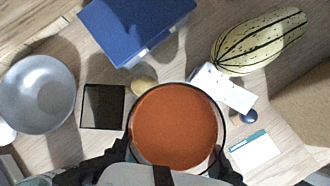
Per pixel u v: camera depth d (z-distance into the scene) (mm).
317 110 340
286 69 480
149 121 243
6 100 505
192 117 240
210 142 240
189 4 453
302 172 452
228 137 478
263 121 473
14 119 499
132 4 470
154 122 242
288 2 497
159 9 461
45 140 532
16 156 537
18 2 119
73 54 551
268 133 468
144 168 182
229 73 380
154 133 243
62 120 469
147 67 522
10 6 120
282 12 419
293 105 394
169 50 520
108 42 467
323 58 473
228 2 515
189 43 515
